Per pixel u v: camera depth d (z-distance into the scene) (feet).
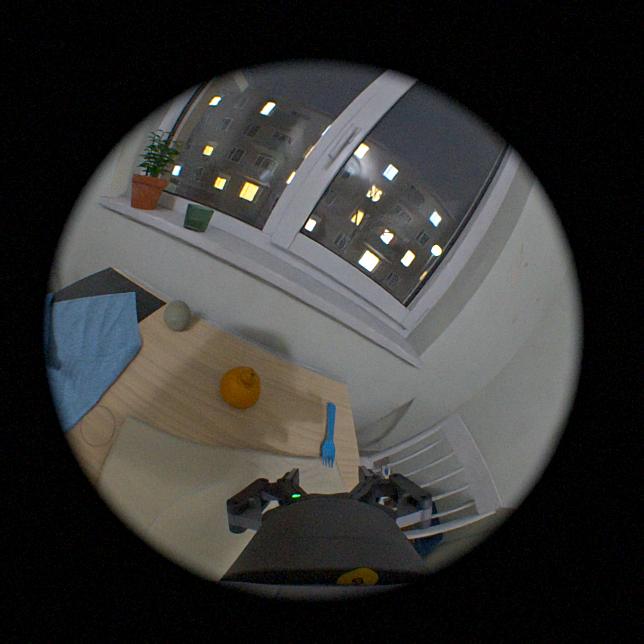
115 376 0.403
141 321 0.713
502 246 0.933
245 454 0.564
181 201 1.063
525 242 0.787
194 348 0.874
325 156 0.918
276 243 1.359
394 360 1.721
